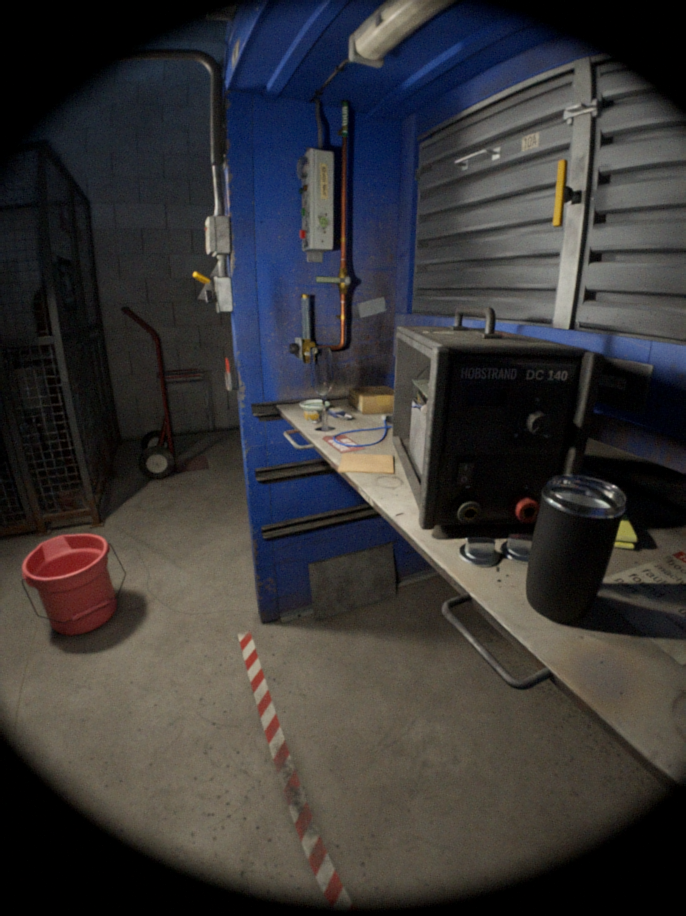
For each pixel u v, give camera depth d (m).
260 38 0.733
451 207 1.091
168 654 1.430
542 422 0.532
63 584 1.372
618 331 0.727
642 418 0.684
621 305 0.705
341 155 1.161
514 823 0.915
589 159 0.689
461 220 1.055
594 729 1.165
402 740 1.160
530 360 0.529
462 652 1.490
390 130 1.194
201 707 1.235
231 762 1.071
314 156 1.052
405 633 1.580
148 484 2.775
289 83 0.956
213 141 1.018
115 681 1.294
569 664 0.382
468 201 1.023
